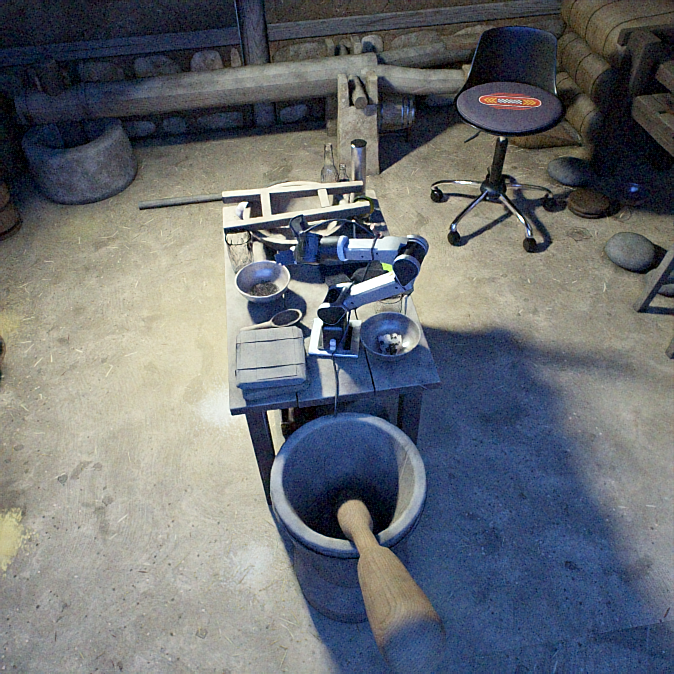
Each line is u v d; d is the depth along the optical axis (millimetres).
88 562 1848
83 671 1639
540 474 1999
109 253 2894
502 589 1748
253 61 3395
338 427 1516
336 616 1655
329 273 1806
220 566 1825
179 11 3179
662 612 1689
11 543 1898
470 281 2664
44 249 2934
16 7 3055
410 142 3507
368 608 766
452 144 3474
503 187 2846
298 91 3088
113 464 2085
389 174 3281
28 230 3046
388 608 691
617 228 2884
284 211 2005
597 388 2234
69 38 3196
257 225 1798
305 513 1503
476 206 3049
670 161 3172
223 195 1897
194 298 2653
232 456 2090
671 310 2496
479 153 3396
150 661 1650
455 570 1791
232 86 3024
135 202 3184
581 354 2350
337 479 1608
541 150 3390
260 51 3366
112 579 1810
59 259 2876
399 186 3197
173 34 3246
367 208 1837
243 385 1466
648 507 1905
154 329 2530
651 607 1699
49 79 2897
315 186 1913
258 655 1651
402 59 3203
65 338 2512
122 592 1782
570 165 3110
